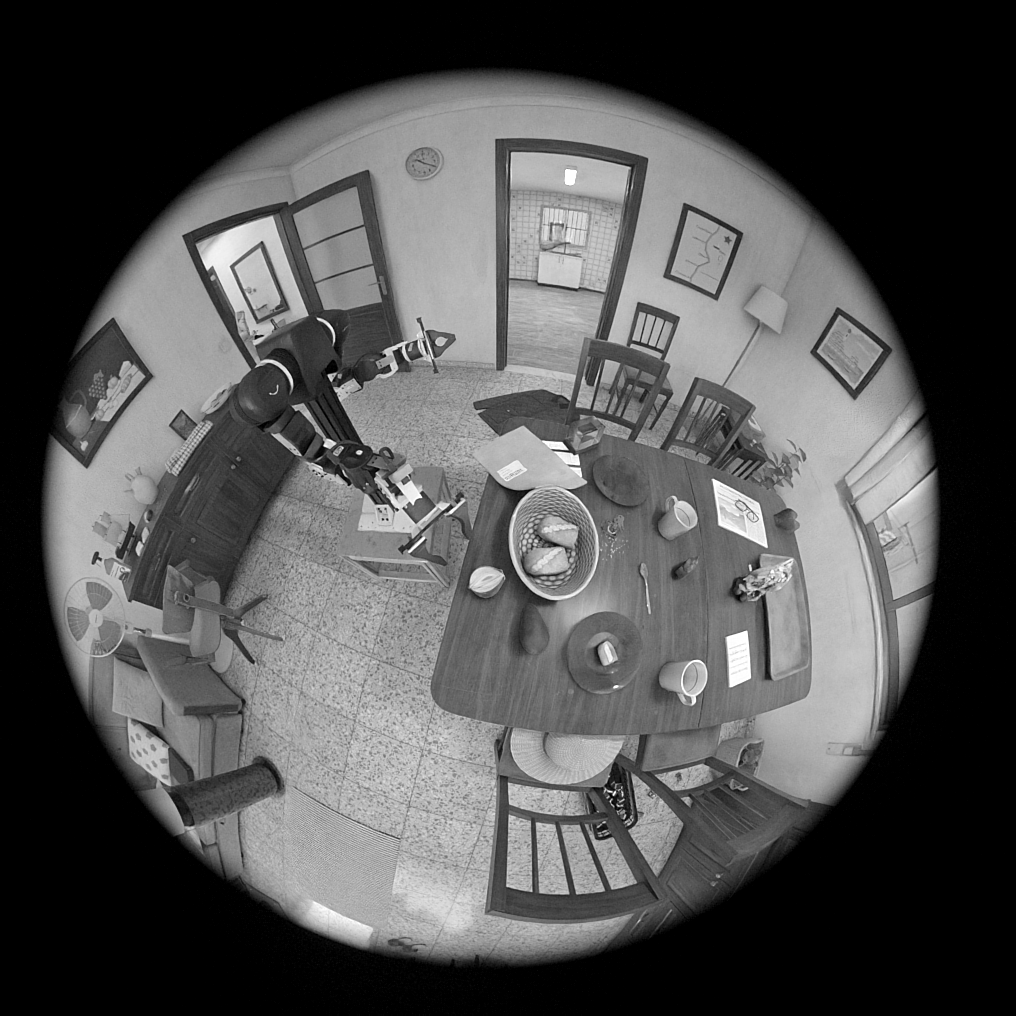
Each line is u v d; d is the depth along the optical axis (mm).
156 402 564
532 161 1064
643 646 484
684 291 1078
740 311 951
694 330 1311
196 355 733
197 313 578
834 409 493
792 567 521
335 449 475
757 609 484
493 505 667
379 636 1181
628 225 812
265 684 973
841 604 426
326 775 755
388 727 950
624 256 1036
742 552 577
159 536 604
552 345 2612
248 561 1358
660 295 1198
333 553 1402
